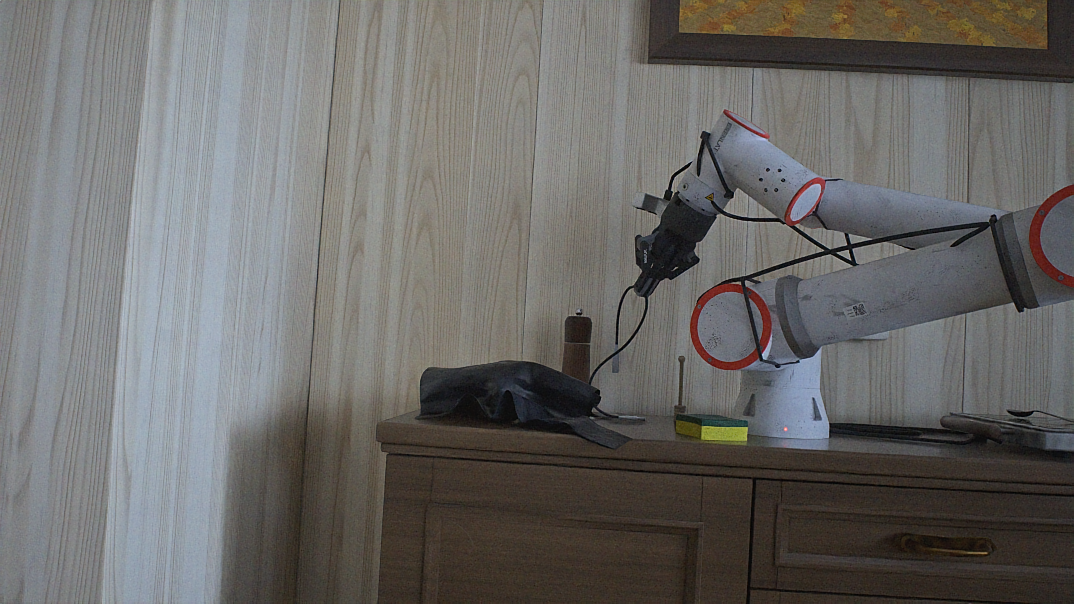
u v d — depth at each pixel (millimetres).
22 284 914
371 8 1552
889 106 1465
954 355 1428
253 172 1224
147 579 978
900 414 1428
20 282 914
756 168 1119
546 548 1049
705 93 1492
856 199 1133
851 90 1472
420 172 1523
